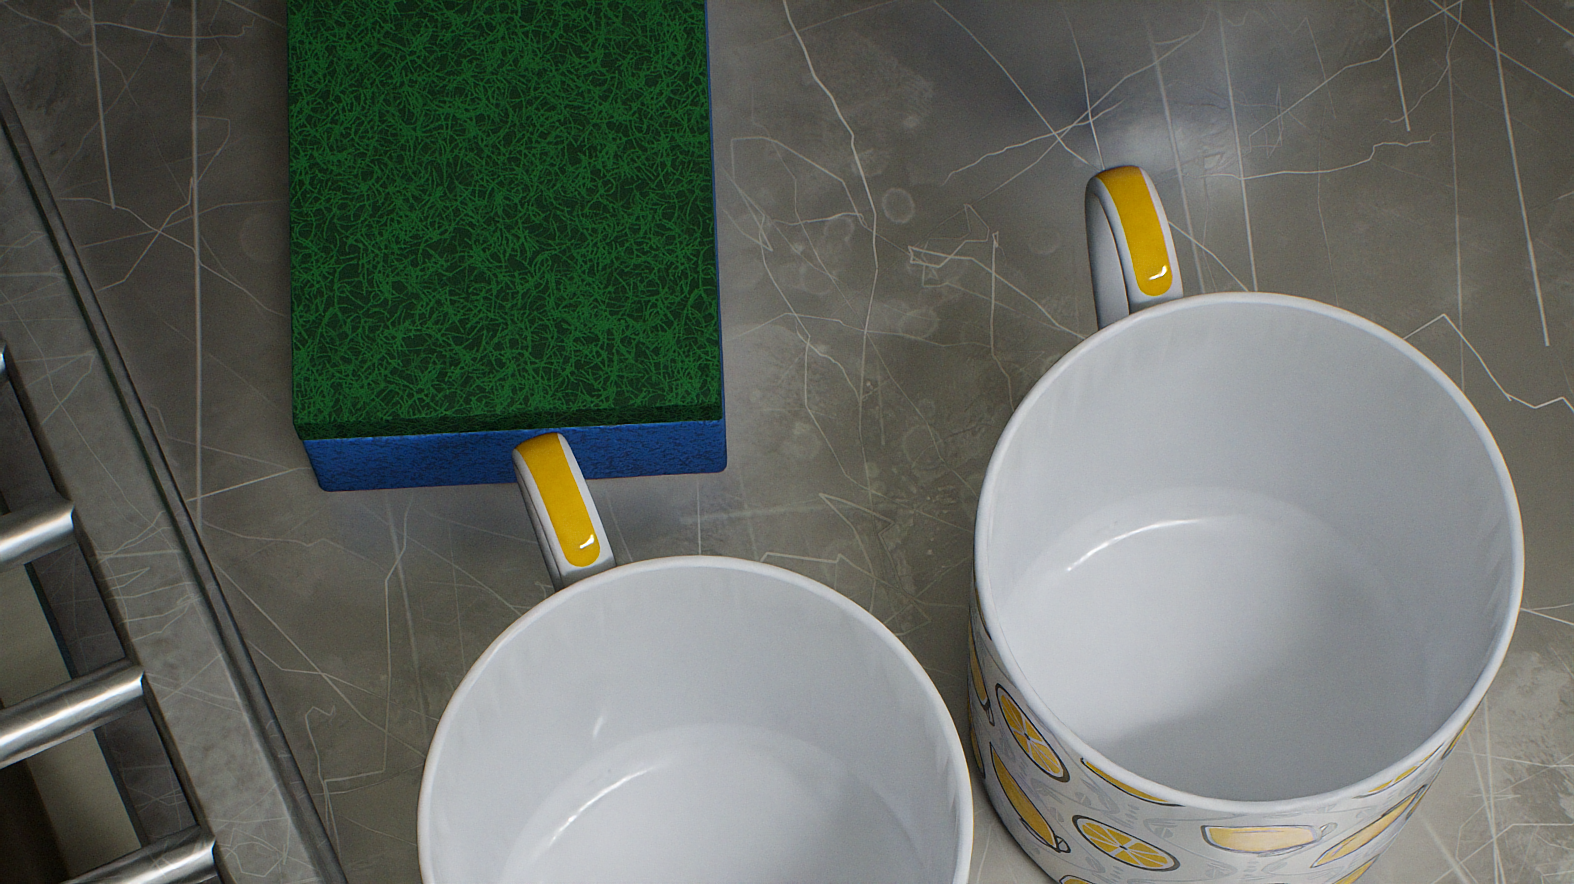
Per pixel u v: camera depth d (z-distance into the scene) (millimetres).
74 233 673
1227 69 677
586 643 587
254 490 661
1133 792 559
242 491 661
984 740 614
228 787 535
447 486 660
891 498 658
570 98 641
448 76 642
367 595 656
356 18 645
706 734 640
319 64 643
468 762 581
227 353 667
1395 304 665
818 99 677
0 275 555
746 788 641
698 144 638
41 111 679
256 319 669
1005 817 633
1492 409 660
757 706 627
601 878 638
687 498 659
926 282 668
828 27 680
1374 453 609
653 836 639
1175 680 644
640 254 634
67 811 576
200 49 682
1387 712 641
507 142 639
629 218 635
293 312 632
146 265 672
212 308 669
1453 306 665
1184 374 600
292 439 663
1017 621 645
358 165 639
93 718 540
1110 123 675
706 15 667
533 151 639
